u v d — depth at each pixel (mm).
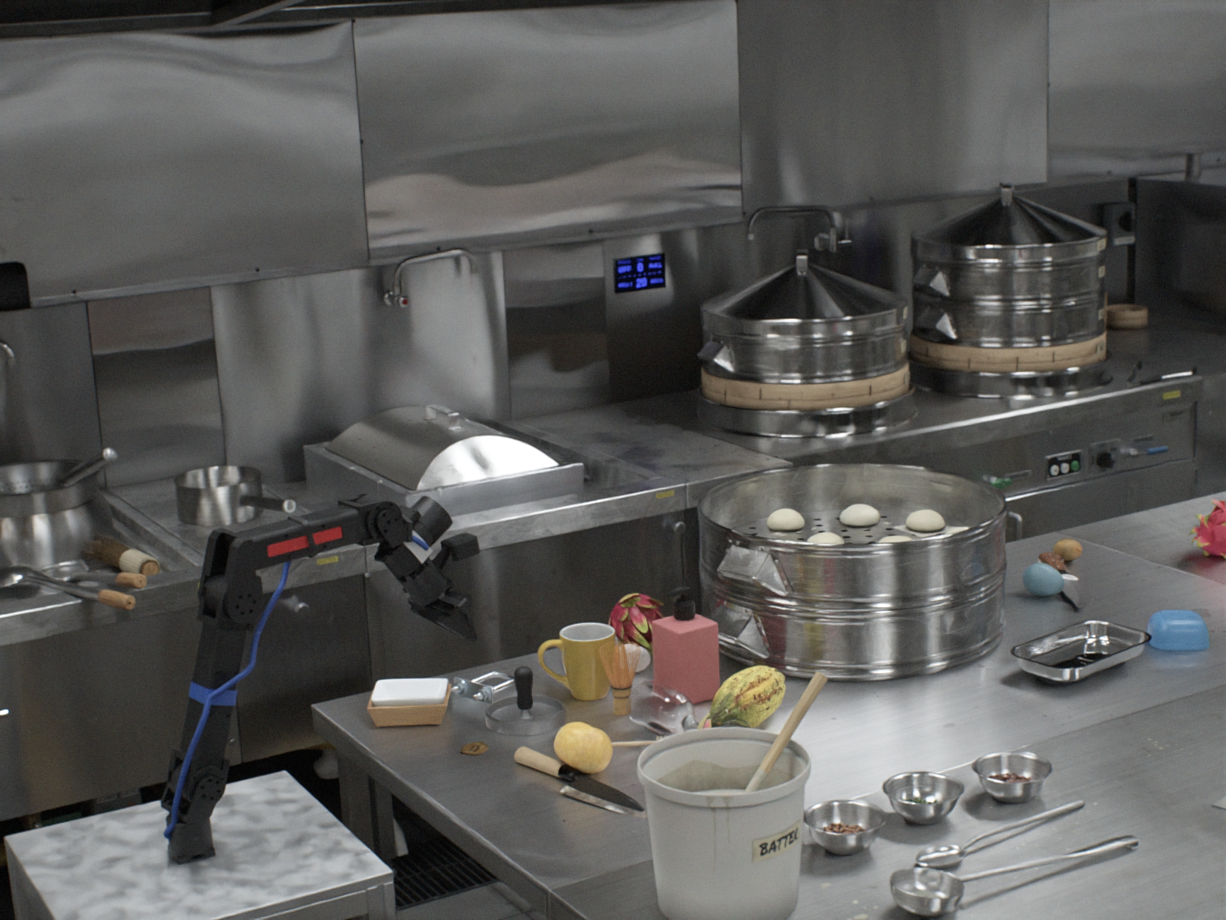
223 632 2658
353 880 2609
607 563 4349
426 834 4513
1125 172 6197
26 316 4408
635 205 5301
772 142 5488
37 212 4489
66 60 4454
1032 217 5137
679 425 4960
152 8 4426
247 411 4726
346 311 4806
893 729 2920
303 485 4789
